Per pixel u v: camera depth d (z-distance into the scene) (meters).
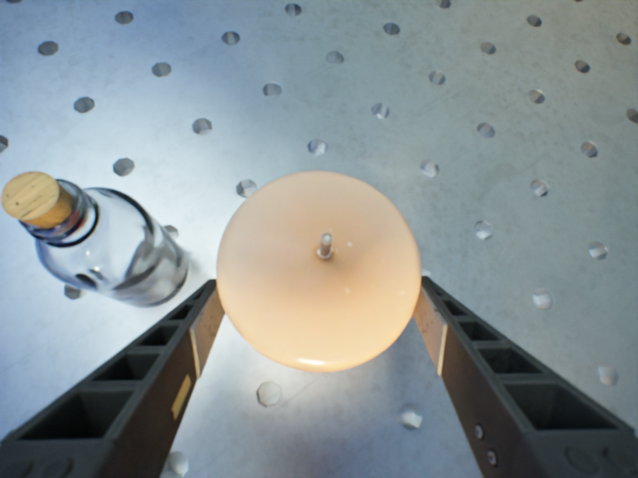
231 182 0.218
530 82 0.264
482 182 0.234
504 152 0.243
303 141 0.231
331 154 0.230
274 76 0.245
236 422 0.179
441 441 0.184
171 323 0.103
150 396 0.078
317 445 0.179
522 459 0.065
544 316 0.210
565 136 0.252
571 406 0.075
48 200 0.102
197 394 0.181
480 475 0.181
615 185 0.243
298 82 0.245
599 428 0.070
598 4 0.296
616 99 0.266
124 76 0.234
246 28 0.256
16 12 0.242
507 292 0.212
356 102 0.244
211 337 0.119
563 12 0.290
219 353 0.188
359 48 0.259
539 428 0.083
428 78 0.256
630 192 0.242
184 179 0.216
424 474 0.179
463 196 0.230
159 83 0.235
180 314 0.111
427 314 0.118
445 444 0.184
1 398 0.173
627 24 0.292
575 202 0.236
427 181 0.231
